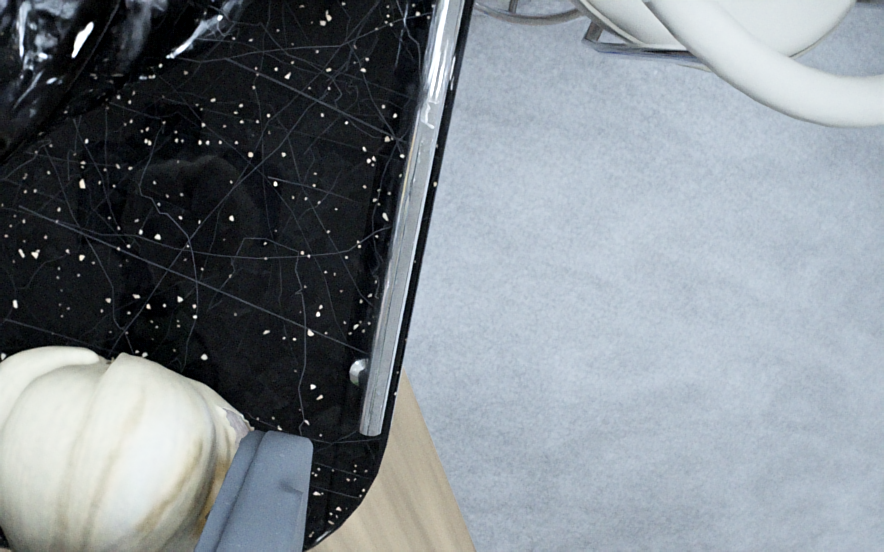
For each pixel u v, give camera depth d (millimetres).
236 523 105
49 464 116
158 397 125
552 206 1332
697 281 1451
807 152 1403
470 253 1333
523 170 1298
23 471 115
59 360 134
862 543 1925
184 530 128
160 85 209
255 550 101
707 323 1492
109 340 233
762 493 1716
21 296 222
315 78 219
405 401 435
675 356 1503
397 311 222
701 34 363
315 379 253
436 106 203
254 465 117
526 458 1514
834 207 1464
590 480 1571
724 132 1349
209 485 133
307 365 251
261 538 104
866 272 1548
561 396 1477
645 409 1534
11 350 227
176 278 231
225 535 102
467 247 1328
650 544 1687
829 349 1600
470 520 1543
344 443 264
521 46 1220
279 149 224
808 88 383
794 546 1833
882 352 1650
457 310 1366
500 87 1239
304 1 210
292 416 256
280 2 208
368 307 248
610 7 498
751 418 1614
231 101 216
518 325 1402
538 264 1366
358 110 225
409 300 251
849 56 1347
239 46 210
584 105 1278
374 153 230
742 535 1757
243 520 106
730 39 364
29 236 216
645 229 1386
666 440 1578
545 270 1373
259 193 227
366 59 220
